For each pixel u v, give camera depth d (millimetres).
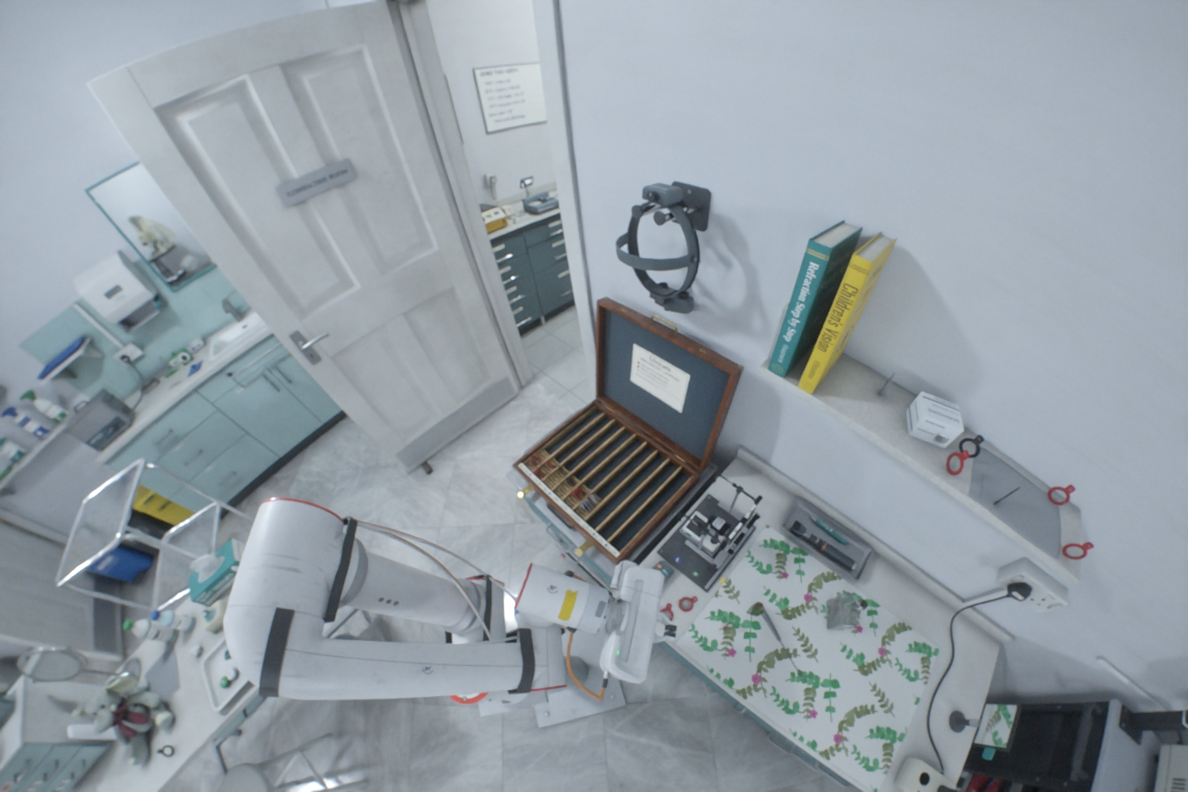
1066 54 167
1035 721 702
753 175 508
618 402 1148
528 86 1777
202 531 1129
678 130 521
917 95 291
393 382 1520
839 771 613
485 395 2053
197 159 500
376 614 1435
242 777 650
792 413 833
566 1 420
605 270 926
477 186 2030
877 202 418
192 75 366
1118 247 242
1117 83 153
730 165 518
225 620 236
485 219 1889
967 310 428
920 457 495
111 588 1131
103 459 870
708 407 901
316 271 979
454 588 591
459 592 599
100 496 728
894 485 747
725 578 875
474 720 1231
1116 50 135
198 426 1279
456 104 1561
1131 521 382
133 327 978
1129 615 446
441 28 1197
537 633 534
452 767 1110
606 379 1121
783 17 306
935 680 715
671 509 986
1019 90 220
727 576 878
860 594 850
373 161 904
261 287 847
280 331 978
